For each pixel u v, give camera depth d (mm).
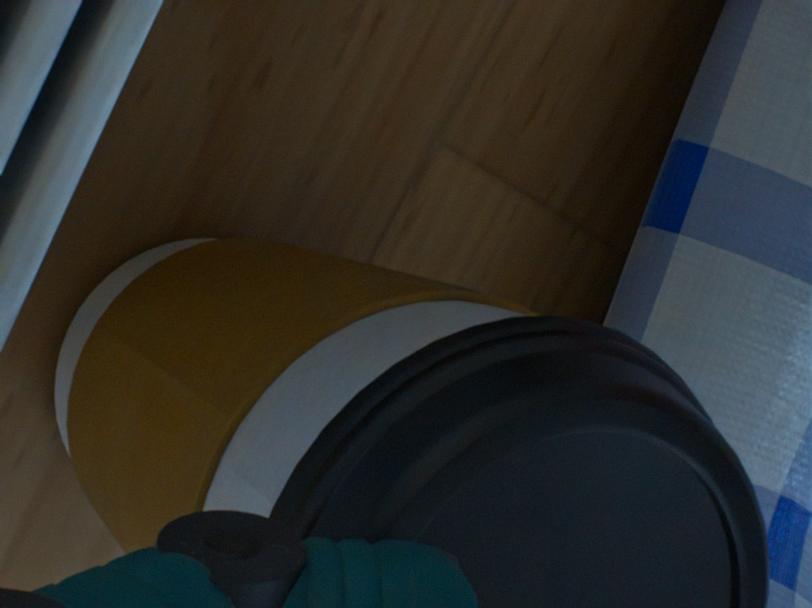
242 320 272
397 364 239
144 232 324
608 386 239
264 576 195
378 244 345
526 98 352
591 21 354
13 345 318
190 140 324
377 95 338
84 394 299
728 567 254
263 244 305
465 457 231
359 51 335
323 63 332
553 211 360
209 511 205
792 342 345
